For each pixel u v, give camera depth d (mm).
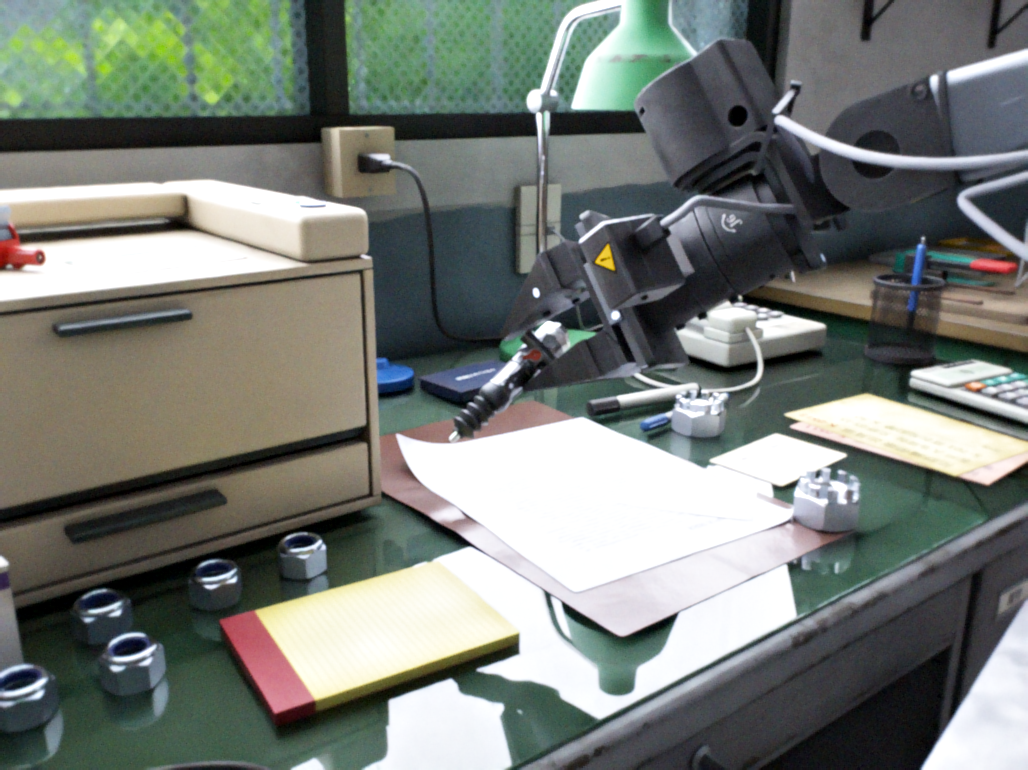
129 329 591
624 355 554
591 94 971
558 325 662
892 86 1714
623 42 959
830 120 1626
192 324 615
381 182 1076
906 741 842
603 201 1350
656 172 1401
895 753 854
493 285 1265
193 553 654
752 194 526
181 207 811
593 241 494
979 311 1302
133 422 607
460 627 565
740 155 538
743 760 618
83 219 766
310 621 571
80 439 589
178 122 986
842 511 700
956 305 1324
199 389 629
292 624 568
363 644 548
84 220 767
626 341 569
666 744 523
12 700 478
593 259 497
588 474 805
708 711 541
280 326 653
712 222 535
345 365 692
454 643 549
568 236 1325
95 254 695
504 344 1185
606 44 976
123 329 589
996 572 800
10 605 515
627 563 657
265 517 682
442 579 621
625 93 947
